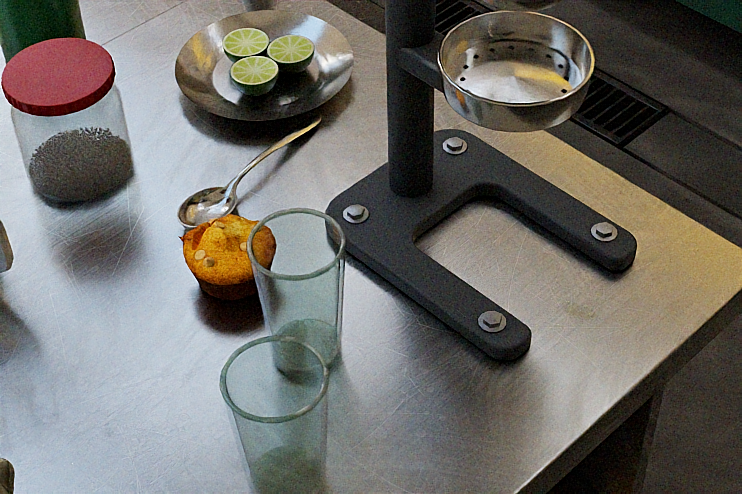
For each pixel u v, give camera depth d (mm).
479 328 977
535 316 1005
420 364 974
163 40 1270
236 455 919
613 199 1096
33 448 927
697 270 1036
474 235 1069
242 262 996
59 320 1013
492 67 925
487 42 950
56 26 1265
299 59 1195
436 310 999
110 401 956
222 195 1103
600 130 2470
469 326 979
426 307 1008
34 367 980
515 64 926
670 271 1035
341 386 961
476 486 896
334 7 1303
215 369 975
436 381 962
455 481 899
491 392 954
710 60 2616
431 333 995
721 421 1981
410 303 1018
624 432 1236
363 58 1242
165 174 1131
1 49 1324
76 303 1026
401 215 1065
